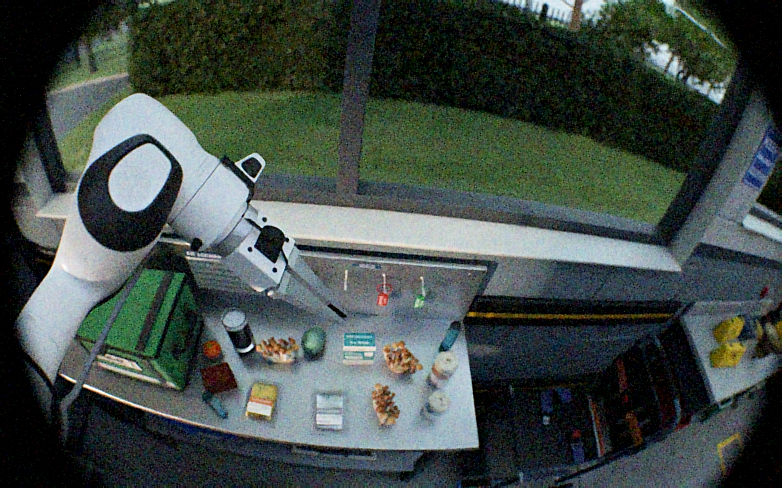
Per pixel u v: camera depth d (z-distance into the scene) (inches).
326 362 33.27
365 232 32.52
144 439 46.91
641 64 164.61
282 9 144.08
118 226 7.73
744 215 30.52
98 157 7.87
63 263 8.48
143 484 40.29
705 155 30.62
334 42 159.00
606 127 190.36
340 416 28.79
